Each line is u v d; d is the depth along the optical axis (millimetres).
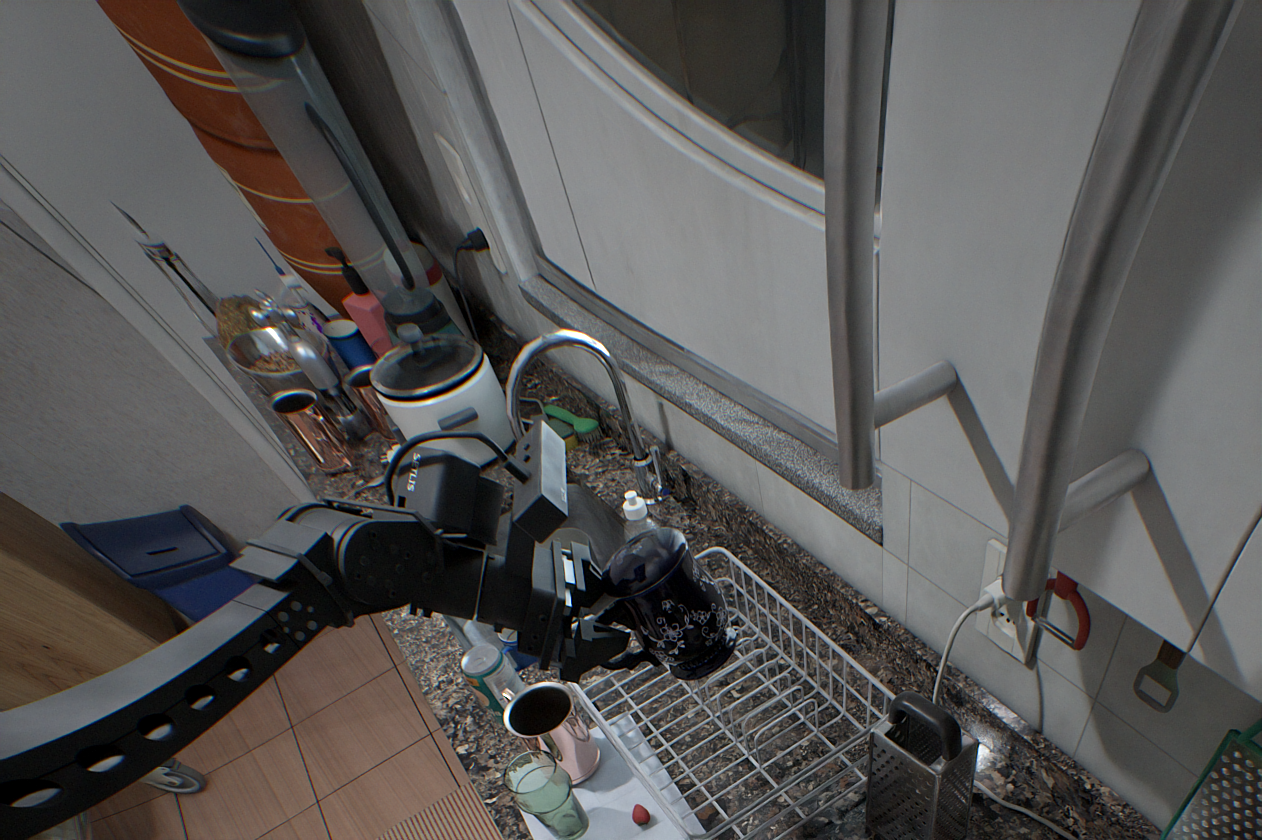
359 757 2342
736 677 1048
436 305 1520
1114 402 175
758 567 1170
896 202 200
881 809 824
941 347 211
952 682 898
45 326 2338
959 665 903
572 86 318
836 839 880
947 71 179
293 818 2244
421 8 1276
